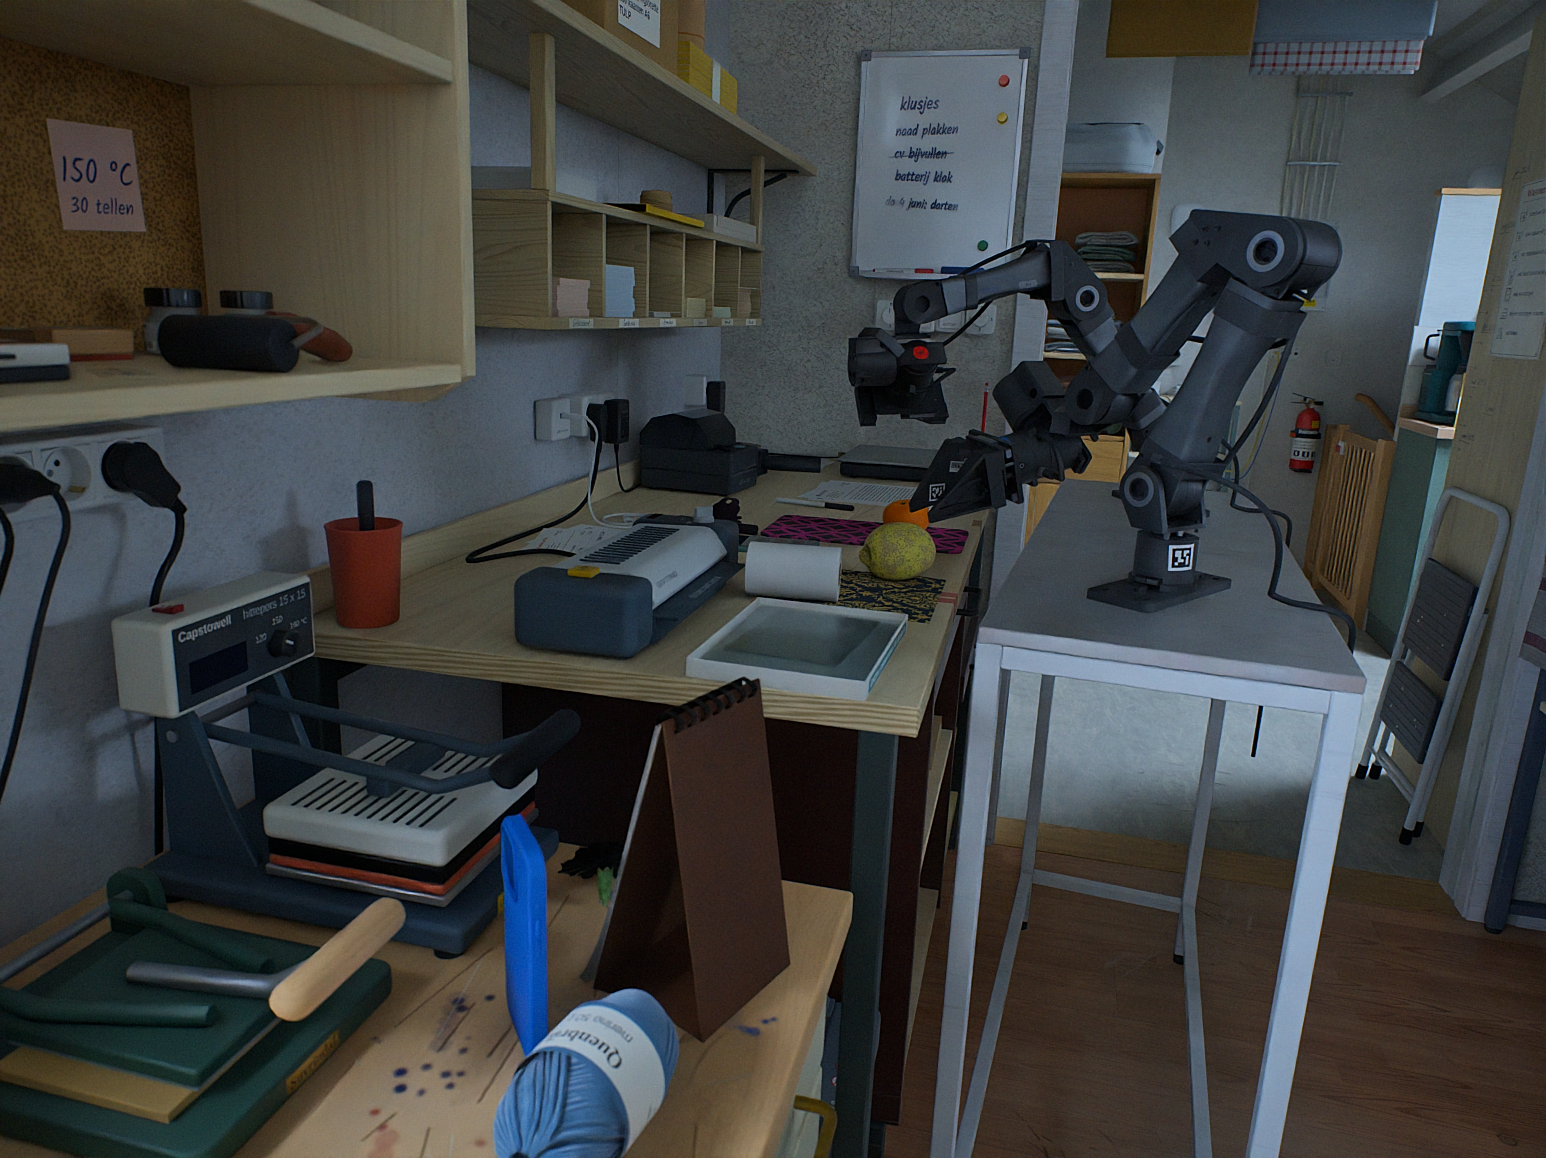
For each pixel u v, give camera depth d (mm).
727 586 1273
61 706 841
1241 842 2612
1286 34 3118
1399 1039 1906
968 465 1210
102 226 818
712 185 2247
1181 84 5072
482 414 1432
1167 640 999
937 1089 1144
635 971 789
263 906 827
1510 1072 1833
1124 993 2005
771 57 2276
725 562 1246
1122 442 4081
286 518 1075
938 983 2012
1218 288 1079
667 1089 631
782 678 932
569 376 1683
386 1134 632
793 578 1191
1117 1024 1916
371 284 885
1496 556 2437
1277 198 5078
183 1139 589
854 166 2284
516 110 1440
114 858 907
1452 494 2736
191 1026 645
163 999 668
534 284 1206
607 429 1716
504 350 1473
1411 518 4064
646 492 1882
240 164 891
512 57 1270
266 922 838
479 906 819
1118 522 1578
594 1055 593
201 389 612
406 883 799
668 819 756
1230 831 2666
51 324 785
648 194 1707
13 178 746
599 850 874
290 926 834
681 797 702
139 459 816
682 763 703
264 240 901
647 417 2035
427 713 1371
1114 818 2710
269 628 901
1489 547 2531
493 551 1400
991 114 2182
